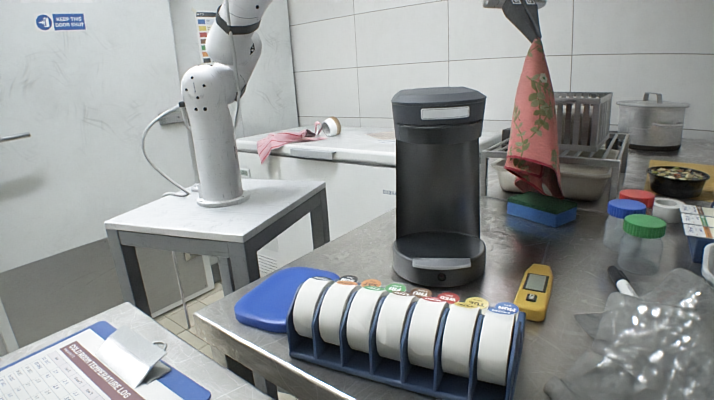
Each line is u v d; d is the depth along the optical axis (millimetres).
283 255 2237
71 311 1793
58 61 1625
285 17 2673
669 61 1534
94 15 1708
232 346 498
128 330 439
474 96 518
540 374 395
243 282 795
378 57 2379
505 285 566
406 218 655
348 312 416
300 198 975
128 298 936
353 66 2504
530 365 409
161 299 2155
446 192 651
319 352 434
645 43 1571
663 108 1261
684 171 901
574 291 536
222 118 912
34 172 1613
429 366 382
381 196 1712
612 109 1718
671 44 1513
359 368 413
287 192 1027
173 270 2192
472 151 612
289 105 2806
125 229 869
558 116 878
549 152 707
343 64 2546
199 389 373
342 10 2444
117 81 1836
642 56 1591
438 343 367
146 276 2073
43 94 1599
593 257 625
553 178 822
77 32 1665
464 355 358
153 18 1921
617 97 1693
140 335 428
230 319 527
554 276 579
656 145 1301
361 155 1715
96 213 1842
